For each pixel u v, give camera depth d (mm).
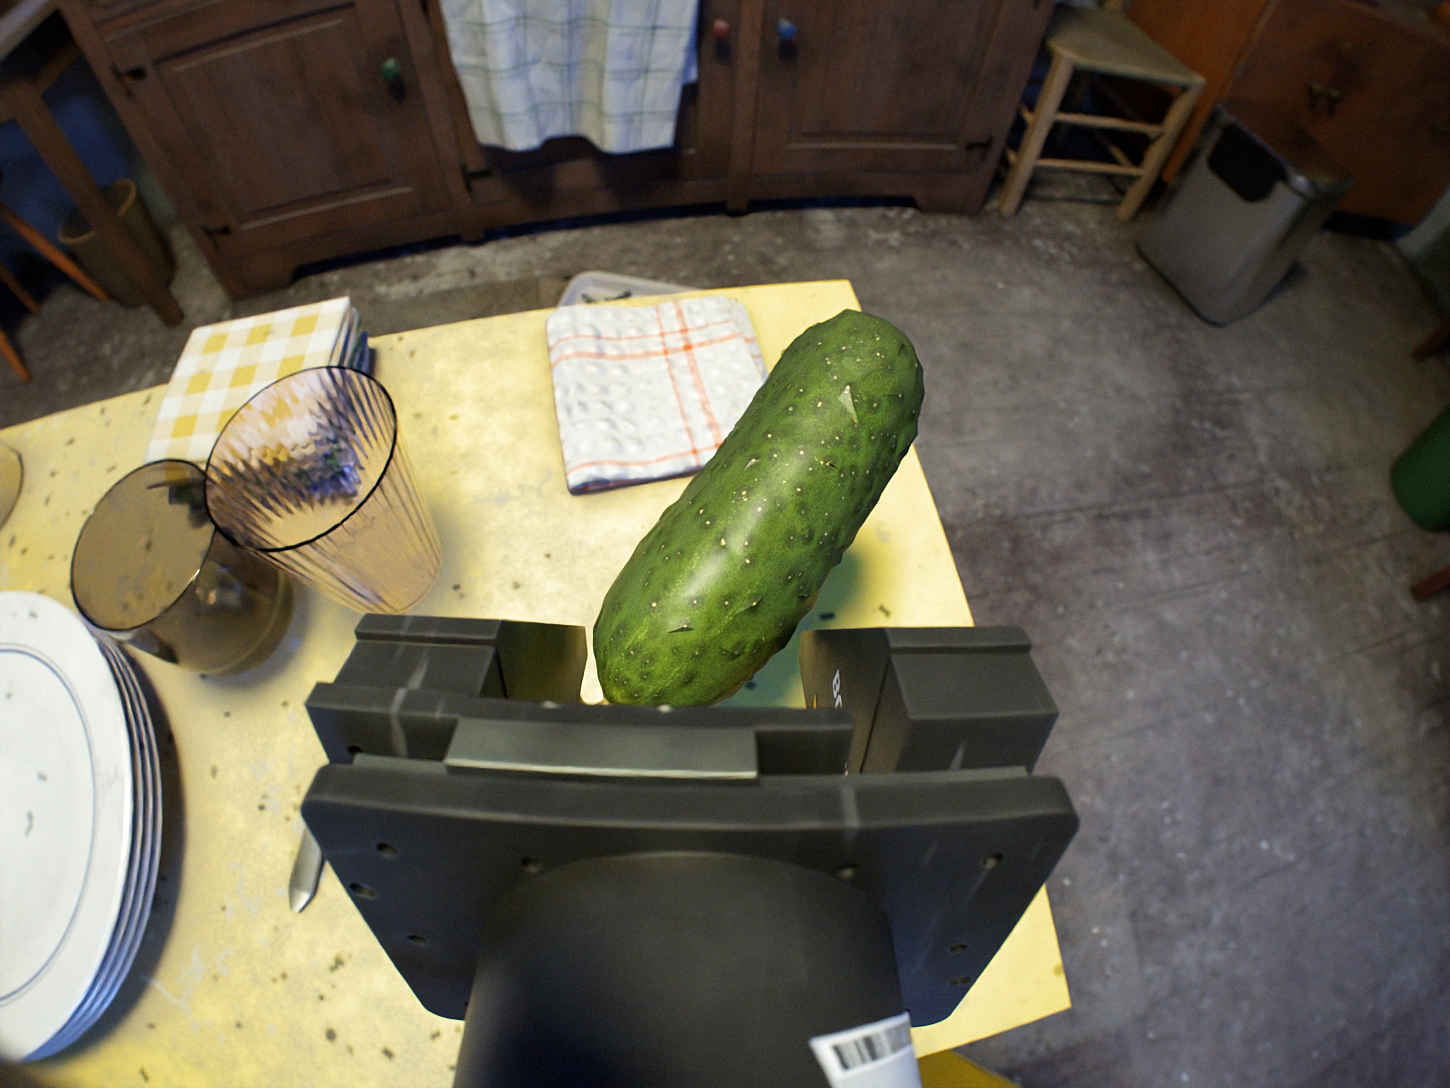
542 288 1377
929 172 1417
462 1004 110
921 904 88
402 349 393
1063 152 1726
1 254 1395
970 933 94
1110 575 1115
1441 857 857
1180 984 808
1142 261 1516
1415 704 999
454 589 325
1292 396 1341
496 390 379
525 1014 66
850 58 1149
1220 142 1141
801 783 90
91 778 241
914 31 1102
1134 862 898
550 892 80
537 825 77
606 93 1079
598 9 956
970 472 1200
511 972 73
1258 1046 749
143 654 302
